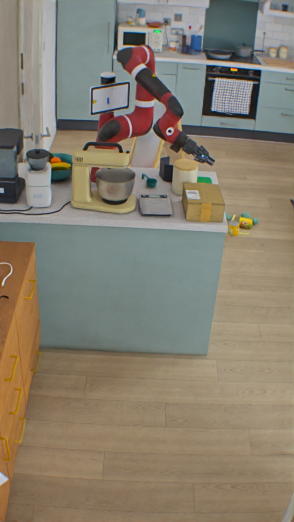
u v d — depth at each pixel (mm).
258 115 6215
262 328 3741
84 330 3404
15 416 2532
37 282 3215
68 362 3394
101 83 3003
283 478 2761
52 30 5522
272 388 3294
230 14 6103
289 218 4984
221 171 5693
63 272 3175
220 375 3369
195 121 6274
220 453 2892
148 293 3249
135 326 3382
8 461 2370
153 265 3144
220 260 3122
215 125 6298
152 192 3227
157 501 2632
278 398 3229
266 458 2869
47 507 2563
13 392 2479
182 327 3384
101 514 2553
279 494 2678
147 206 3042
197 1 5735
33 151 2929
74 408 3100
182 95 6106
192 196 2983
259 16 6099
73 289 3239
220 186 5412
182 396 3218
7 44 3697
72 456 2830
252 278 4202
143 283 3211
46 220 2960
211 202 2942
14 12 3772
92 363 3399
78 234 3040
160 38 5905
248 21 6142
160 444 2927
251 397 3231
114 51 5974
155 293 3248
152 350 3486
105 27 5683
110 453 2862
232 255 4440
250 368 3428
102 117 3101
